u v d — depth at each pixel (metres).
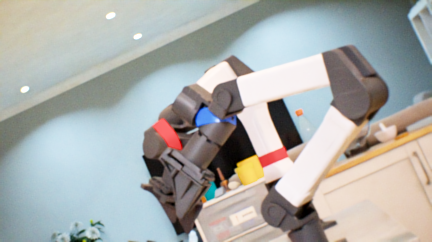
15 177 8.707
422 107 4.045
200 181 1.653
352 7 8.352
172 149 1.669
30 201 8.677
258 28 8.459
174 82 8.542
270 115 8.339
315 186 1.580
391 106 8.265
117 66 8.617
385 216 1.813
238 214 3.720
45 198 8.658
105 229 8.568
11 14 5.540
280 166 2.106
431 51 6.432
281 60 8.417
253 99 1.598
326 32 8.373
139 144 8.560
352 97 1.474
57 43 6.907
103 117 8.618
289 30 8.419
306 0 8.411
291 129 8.308
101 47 7.829
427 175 3.567
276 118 8.330
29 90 8.336
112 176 8.581
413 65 8.255
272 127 2.146
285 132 8.314
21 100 8.642
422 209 3.614
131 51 8.567
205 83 2.047
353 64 1.494
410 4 8.283
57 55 7.345
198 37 8.530
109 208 8.571
